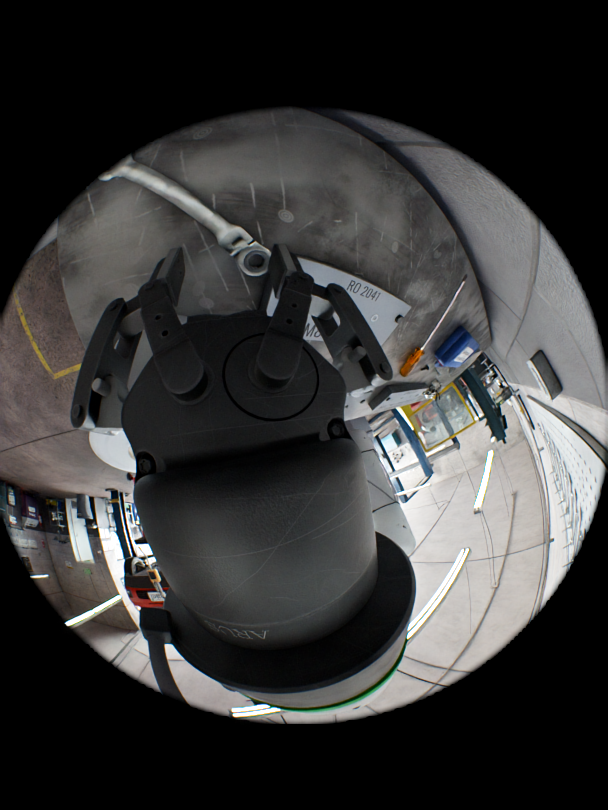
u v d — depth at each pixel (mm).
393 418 5853
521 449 3128
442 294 198
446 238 96
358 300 162
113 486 2391
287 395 55
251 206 65
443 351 368
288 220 84
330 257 126
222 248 90
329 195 65
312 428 55
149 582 1120
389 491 452
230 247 87
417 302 209
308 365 60
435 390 713
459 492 4896
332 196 66
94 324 75
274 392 54
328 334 90
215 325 53
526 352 188
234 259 103
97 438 70
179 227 58
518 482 2151
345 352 75
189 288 109
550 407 151
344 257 128
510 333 230
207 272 104
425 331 291
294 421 54
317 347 245
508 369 625
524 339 159
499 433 858
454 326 304
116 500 2461
